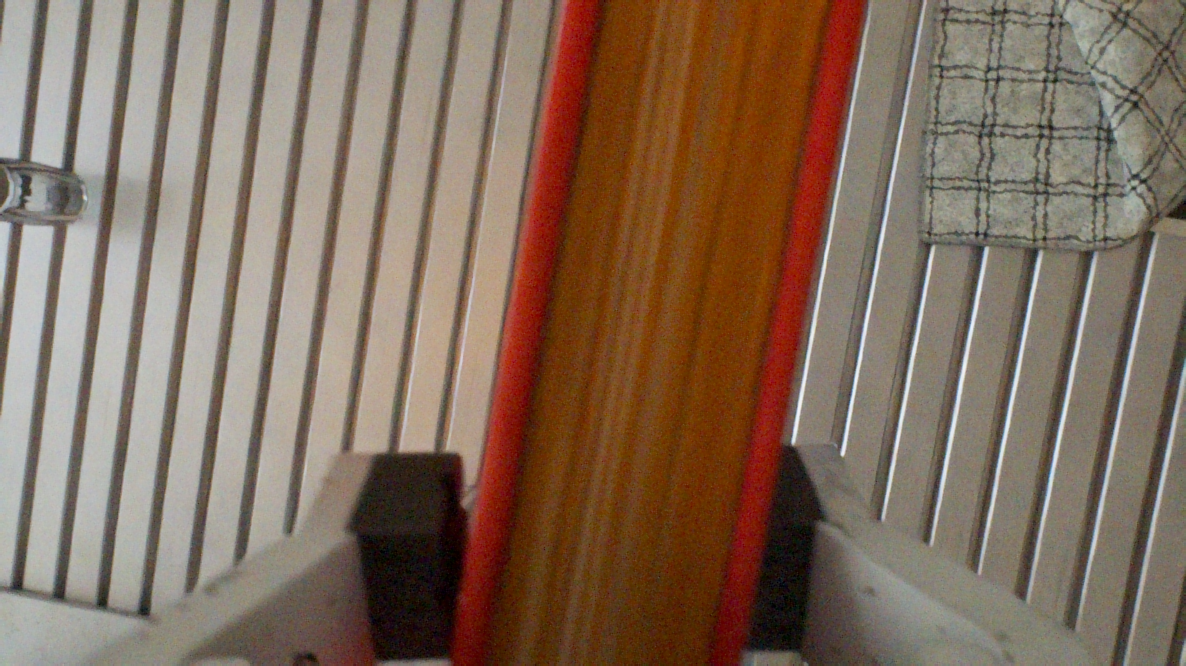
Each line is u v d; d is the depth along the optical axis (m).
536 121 0.586
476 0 0.574
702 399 0.082
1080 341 0.546
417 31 0.579
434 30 0.578
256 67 0.593
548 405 0.081
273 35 0.589
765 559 0.086
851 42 0.079
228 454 0.606
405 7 0.580
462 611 0.078
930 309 0.554
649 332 0.082
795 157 0.082
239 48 0.592
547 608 0.081
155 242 0.605
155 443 0.612
